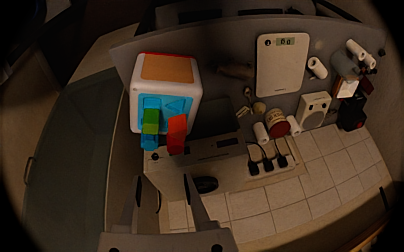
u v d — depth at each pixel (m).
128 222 0.117
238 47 0.479
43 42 0.987
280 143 0.815
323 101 0.610
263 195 0.674
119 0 0.969
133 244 0.086
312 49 0.496
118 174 0.458
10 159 0.653
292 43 0.459
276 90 0.587
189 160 0.482
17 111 0.779
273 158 0.774
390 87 0.519
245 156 0.479
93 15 0.994
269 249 0.537
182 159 0.487
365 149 0.687
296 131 0.678
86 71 0.785
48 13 0.692
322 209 0.580
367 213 0.498
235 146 0.490
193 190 0.159
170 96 0.381
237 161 0.492
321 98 0.613
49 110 1.166
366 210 0.509
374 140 0.700
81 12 0.943
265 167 0.698
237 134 0.513
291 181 0.688
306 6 0.868
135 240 0.089
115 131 0.497
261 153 0.800
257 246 0.554
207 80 0.549
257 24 0.431
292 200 0.637
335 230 0.510
